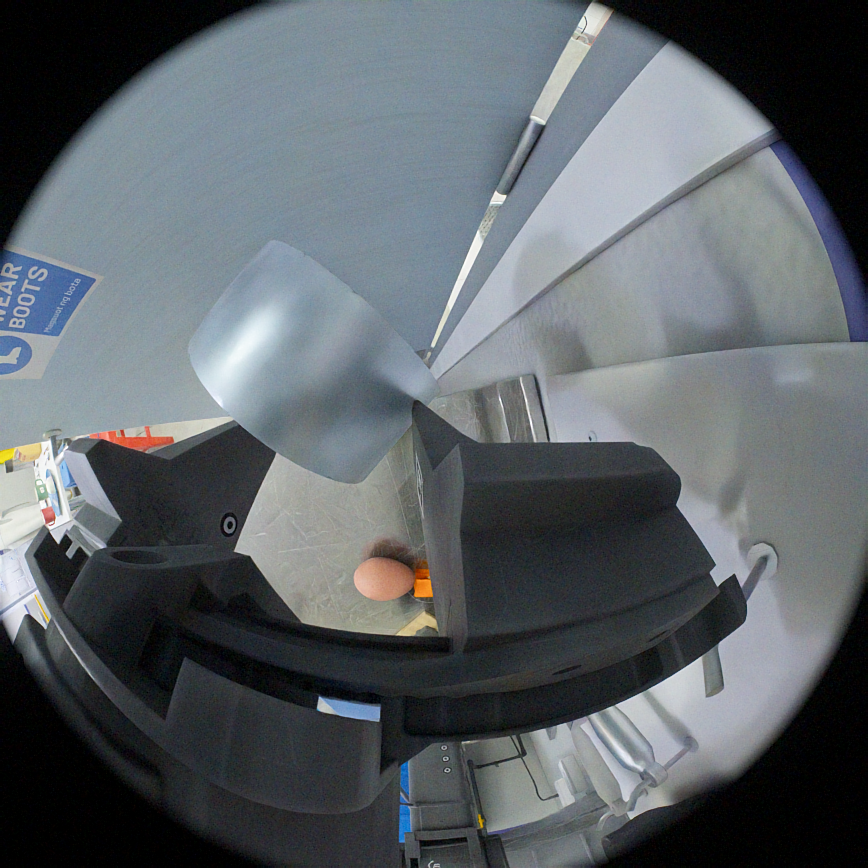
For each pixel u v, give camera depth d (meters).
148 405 0.373
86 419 0.225
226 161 0.069
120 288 0.100
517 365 0.307
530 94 0.062
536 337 0.241
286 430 0.075
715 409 0.060
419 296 0.423
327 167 0.112
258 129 0.059
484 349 0.408
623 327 0.128
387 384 0.086
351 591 0.362
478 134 0.104
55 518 0.372
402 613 0.372
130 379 0.240
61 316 0.057
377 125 0.086
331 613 0.365
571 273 0.153
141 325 0.163
